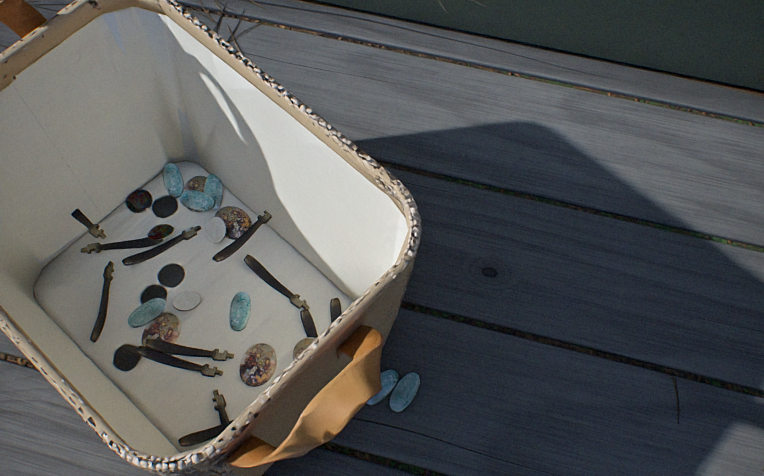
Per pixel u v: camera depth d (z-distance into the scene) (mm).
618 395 765
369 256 722
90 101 759
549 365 779
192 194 847
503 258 827
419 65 933
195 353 781
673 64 895
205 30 677
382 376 771
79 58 726
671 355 780
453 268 824
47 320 770
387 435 753
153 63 770
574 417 757
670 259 823
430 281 818
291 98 645
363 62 937
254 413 540
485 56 936
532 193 861
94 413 543
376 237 689
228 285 815
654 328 792
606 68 926
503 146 885
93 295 813
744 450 741
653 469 735
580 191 859
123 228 845
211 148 827
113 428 581
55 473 745
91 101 760
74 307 809
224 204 855
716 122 892
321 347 559
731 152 876
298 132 676
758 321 793
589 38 895
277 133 705
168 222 847
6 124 708
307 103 914
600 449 744
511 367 778
